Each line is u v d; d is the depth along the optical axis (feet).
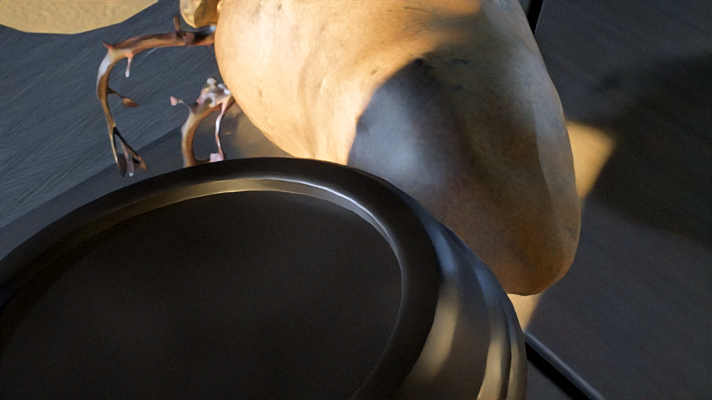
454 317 0.480
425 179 0.746
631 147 1.065
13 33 7.165
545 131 0.761
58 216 1.204
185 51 6.583
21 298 0.547
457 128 0.746
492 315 0.507
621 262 0.979
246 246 0.539
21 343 0.526
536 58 0.883
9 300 0.547
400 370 0.460
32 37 7.081
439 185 0.742
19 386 0.508
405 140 0.752
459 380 0.472
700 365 0.894
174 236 0.555
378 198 0.530
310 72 0.854
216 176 0.566
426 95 0.756
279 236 0.539
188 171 0.574
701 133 1.054
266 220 0.548
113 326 0.522
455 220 0.747
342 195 0.538
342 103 0.795
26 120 6.522
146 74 6.529
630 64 1.139
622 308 0.948
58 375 0.508
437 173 0.743
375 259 0.515
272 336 0.498
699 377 0.887
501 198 0.740
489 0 0.860
